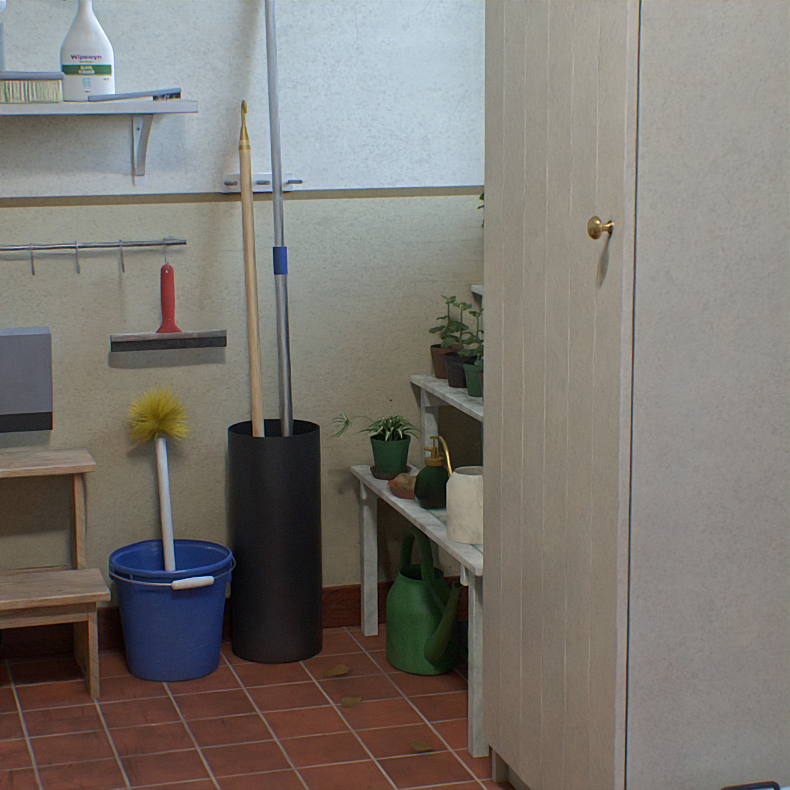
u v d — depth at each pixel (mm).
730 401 2680
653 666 2720
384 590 4245
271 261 4051
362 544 4136
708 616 2731
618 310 2620
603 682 2753
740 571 2733
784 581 2757
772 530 2737
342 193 4070
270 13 3922
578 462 2799
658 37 2551
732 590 2735
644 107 2563
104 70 3730
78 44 3715
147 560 4026
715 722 2766
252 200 3974
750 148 2619
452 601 3709
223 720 3648
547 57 2829
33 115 3854
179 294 4006
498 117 3057
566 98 2764
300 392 4122
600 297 2681
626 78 2550
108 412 4007
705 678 2748
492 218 3113
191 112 3726
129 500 4054
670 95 2571
